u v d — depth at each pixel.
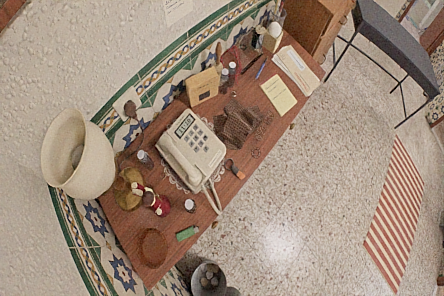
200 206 0.615
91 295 0.337
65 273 0.299
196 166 0.610
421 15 2.331
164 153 0.625
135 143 0.675
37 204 0.323
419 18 2.423
